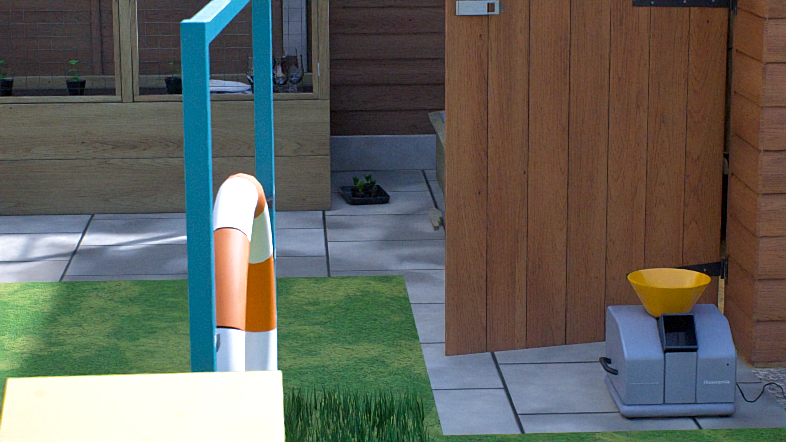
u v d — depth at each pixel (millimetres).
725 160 6577
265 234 3126
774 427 4615
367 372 5091
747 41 5078
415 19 7912
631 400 4656
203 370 2427
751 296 5081
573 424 4645
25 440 1909
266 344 3238
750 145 5083
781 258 5042
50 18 7823
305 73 7862
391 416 4558
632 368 4638
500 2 5021
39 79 7043
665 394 4658
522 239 5186
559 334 5282
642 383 4647
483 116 5075
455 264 5140
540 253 5211
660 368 4642
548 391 4914
